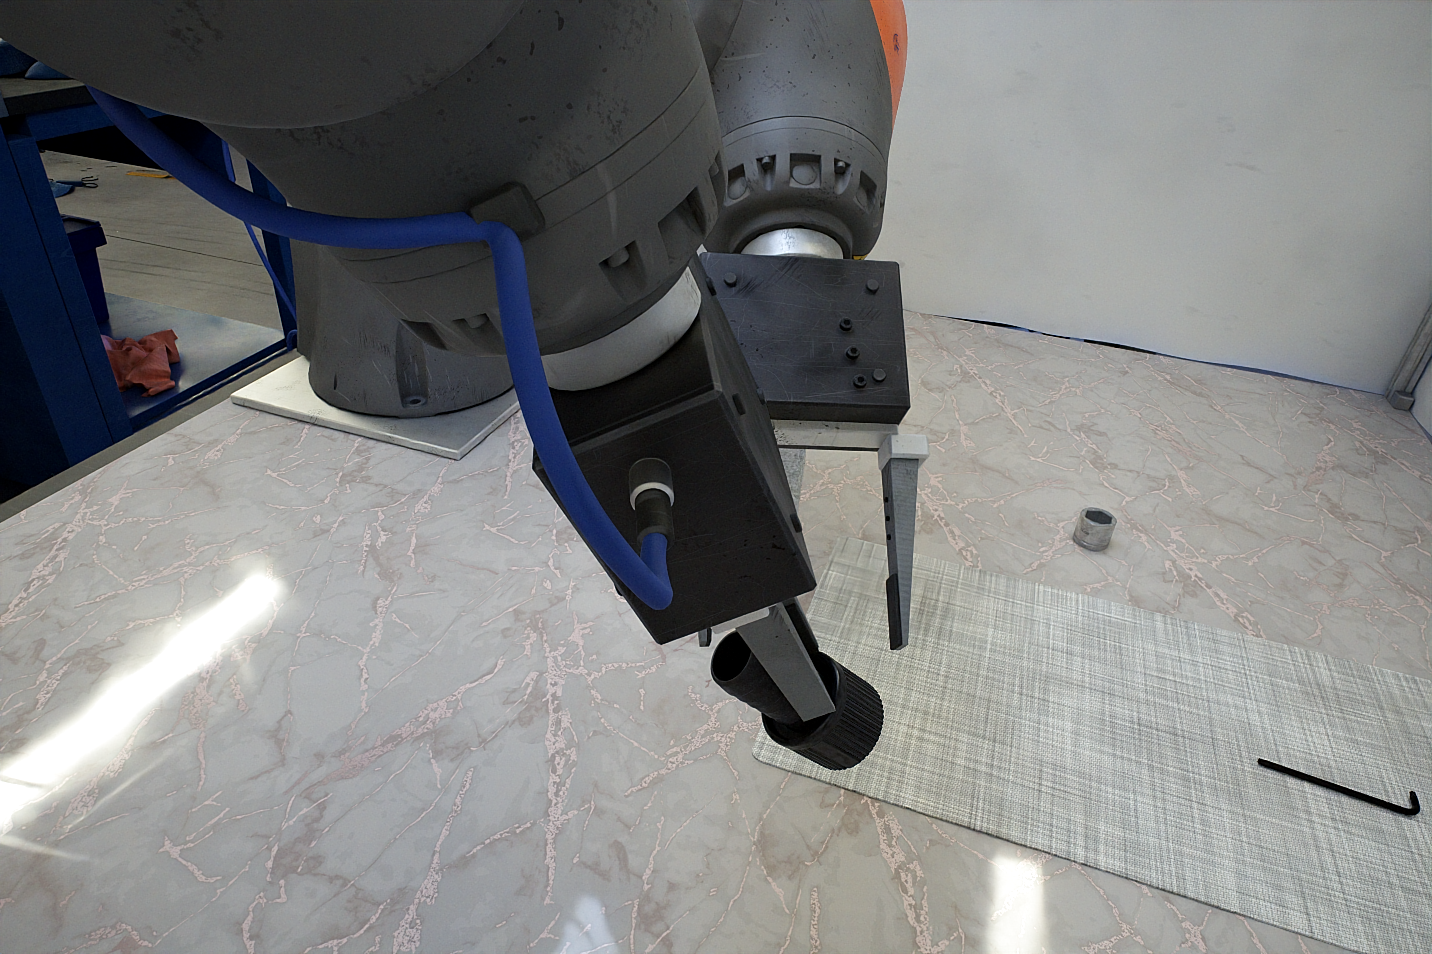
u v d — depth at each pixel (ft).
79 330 5.750
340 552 2.530
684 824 1.847
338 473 2.867
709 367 0.746
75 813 1.787
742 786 1.936
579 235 0.622
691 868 1.764
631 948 1.622
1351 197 3.565
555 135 0.577
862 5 1.483
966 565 2.648
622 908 1.686
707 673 2.215
